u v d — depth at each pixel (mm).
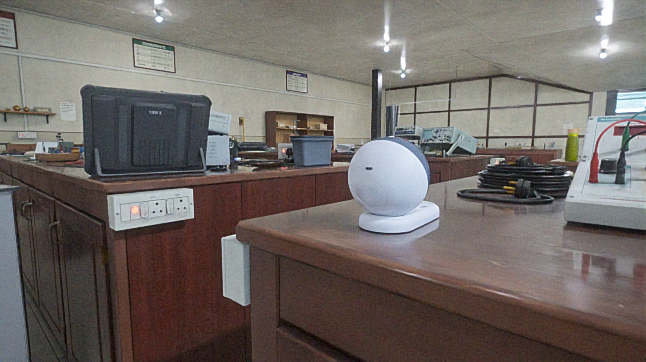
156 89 6697
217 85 7642
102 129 1063
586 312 214
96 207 1036
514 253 329
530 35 6404
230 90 7891
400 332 321
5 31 5066
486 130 10349
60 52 5563
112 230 940
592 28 5963
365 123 11833
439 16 5455
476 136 10560
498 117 10118
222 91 7744
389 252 332
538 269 287
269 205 1334
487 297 248
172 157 1222
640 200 409
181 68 7024
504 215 504
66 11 5268
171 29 6092
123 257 962
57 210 1357
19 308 971
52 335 1795
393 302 324
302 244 377
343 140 11029
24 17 5212
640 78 7543
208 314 1175
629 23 5681
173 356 1094
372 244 358
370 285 323
